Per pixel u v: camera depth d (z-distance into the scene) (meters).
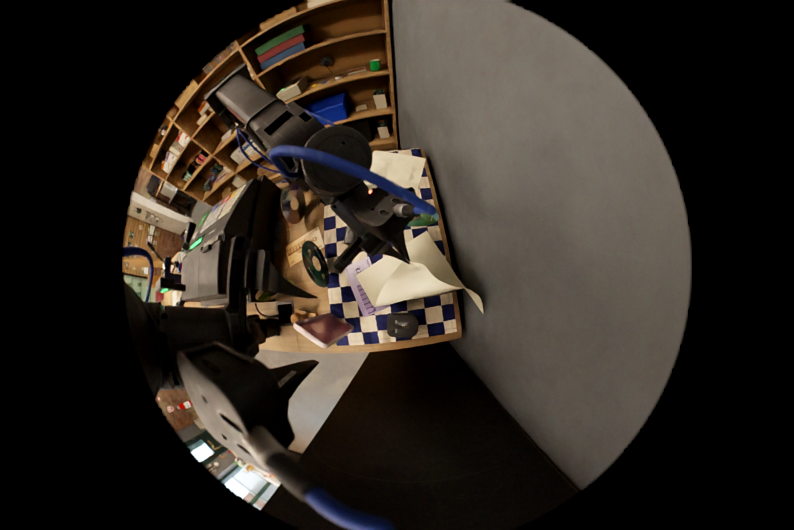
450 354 0.523
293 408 1.144
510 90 0.089
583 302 0.086
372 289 0.413
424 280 0.278
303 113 0.118
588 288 0.081
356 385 0.380
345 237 0.404
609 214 0.053
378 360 0.562
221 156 0.734
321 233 0.438
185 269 0.220
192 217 1.536
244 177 1.167
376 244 0.223
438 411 0.244
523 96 0.080
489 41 0.052
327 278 0.397
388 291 0.324
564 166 0.080
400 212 0.130
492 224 0.229
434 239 0.432
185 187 0.604
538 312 0.148
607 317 0.059
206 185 0.927
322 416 1.145
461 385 0.321
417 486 0.080
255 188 0.340
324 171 0.111
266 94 0.083
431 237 0.433
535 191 0.126
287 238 0.438
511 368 0.200
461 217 0.351
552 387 0.107
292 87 0.534
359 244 0.233
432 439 0.171
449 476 0.091
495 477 0.068
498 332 0.246
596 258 0.071
